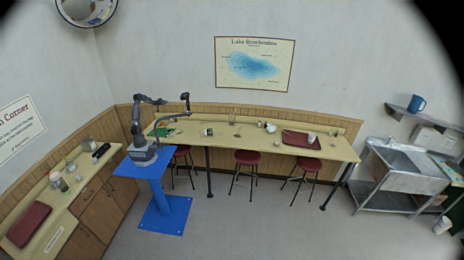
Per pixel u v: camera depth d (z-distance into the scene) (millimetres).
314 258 1645
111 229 1794
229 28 1402
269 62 1548
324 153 1563
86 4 995
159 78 1883
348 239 1754
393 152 1704
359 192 2049
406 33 929
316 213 2087
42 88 1165
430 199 1460
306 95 1686
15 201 1037
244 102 1909
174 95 2007
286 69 1555
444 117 1237
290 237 1868
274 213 2137
